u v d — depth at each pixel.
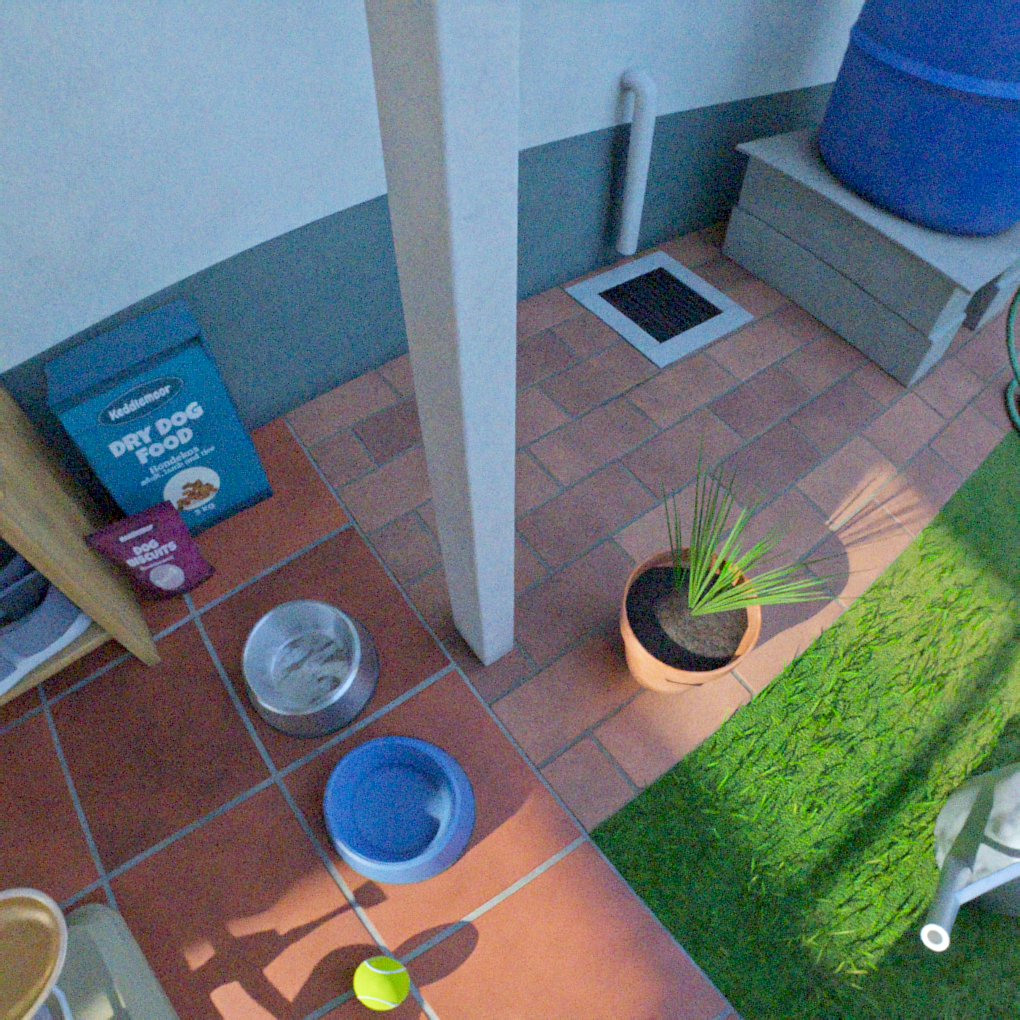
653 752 0.848
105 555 0.836
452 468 0.567
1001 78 0.863
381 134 0.351
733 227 1.404
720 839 0.780
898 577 0.998
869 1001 0.637
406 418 1.168
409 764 0.821
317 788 0.811
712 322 1.328
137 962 0.655
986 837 0.656
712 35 1.091
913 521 1.061
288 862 0.753
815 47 1.279
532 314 1.332
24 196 0.640
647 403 1.196
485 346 0.441
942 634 0.939
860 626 0.950
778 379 1.245
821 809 0.796
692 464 1.120
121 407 0.768
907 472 1.123
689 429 1.164
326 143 0.846
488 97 0.296
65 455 0.909
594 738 0.861
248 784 0.808
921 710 0.869
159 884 0.721
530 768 0.836
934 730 0.851
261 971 0.671
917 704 0.869
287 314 1.021
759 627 0.777
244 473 0.987
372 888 0.741
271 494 1.065
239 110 0.730
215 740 0.839
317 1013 0.649
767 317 1.355
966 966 0.660
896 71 0.943
